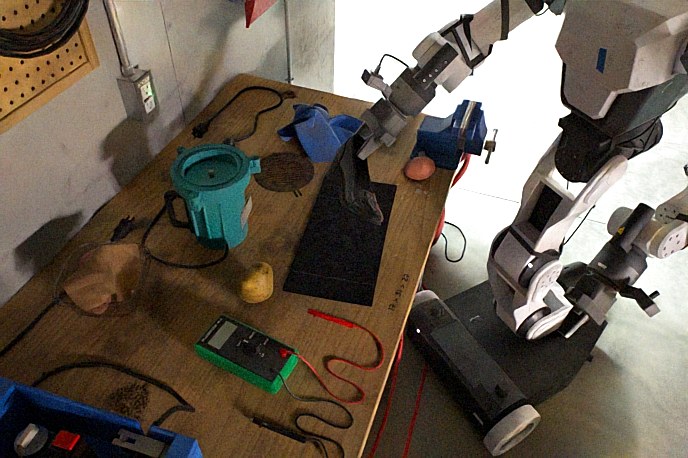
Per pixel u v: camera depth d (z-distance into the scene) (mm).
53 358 980
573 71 1204
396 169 1407
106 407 917
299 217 1265
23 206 1046
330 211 1280
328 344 1021
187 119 1517
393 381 1909
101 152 1216
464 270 2365
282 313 1068
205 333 985
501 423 1678
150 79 1236
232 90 1656
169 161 1398
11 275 1061
